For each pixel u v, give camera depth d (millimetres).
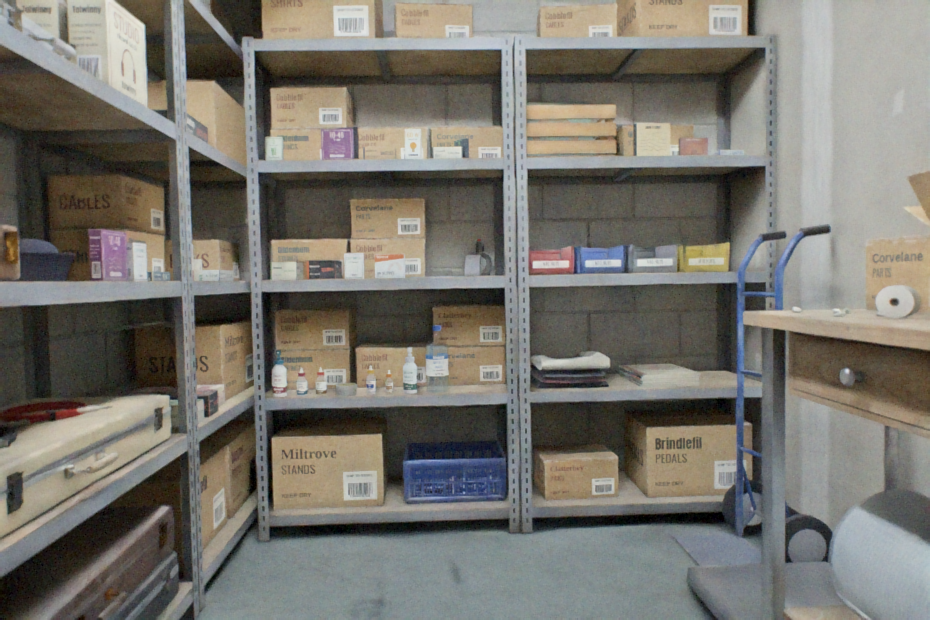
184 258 1918
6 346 1816
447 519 2547
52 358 2025
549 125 2535
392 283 2501
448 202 2938
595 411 2997
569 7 2592
